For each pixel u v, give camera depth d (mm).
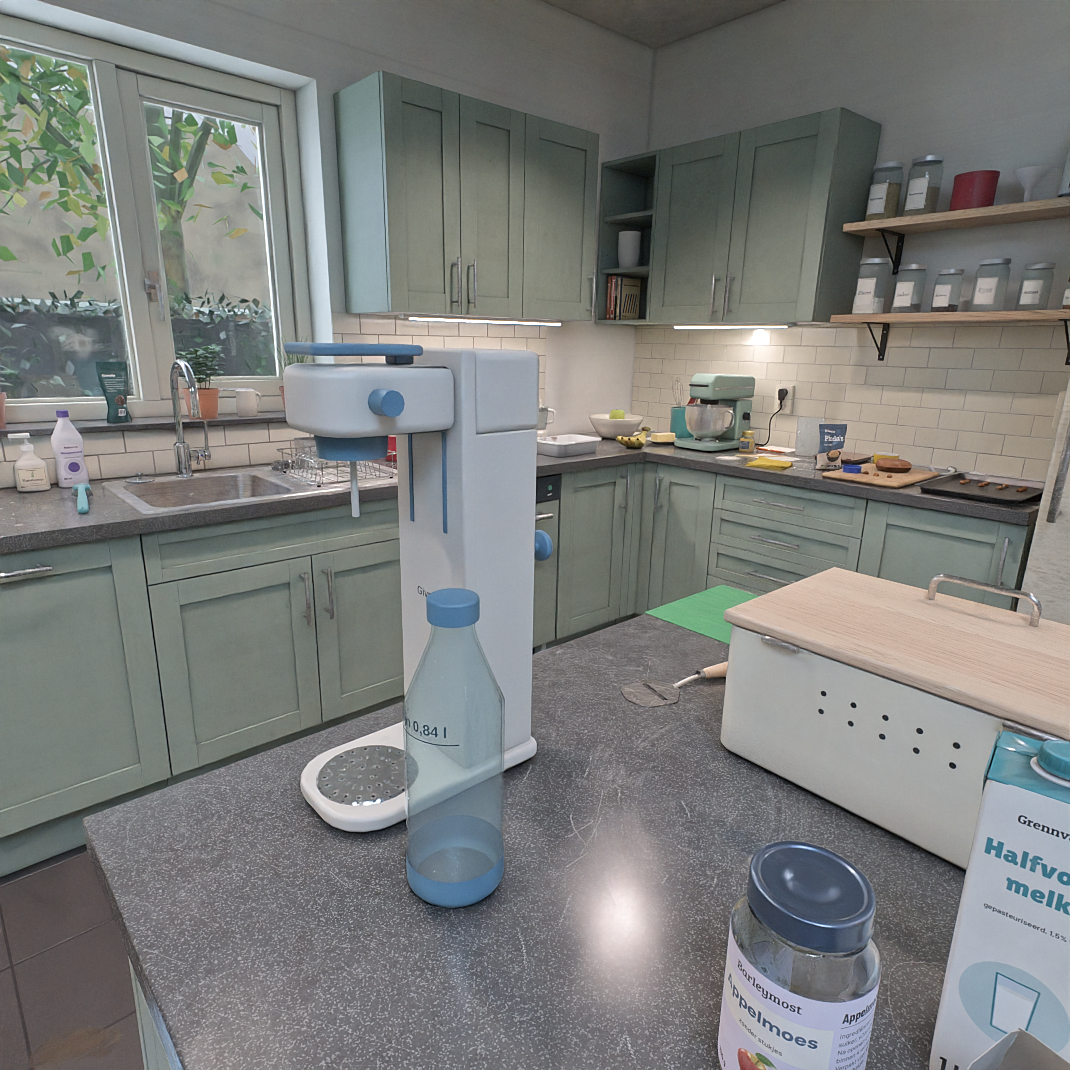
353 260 2579
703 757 813
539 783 759
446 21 2709
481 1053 476
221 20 2230
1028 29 2380
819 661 712
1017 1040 378
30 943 1665
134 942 559
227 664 2067
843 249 2760
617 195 3443
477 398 650
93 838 670
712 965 545
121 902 596
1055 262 2417
